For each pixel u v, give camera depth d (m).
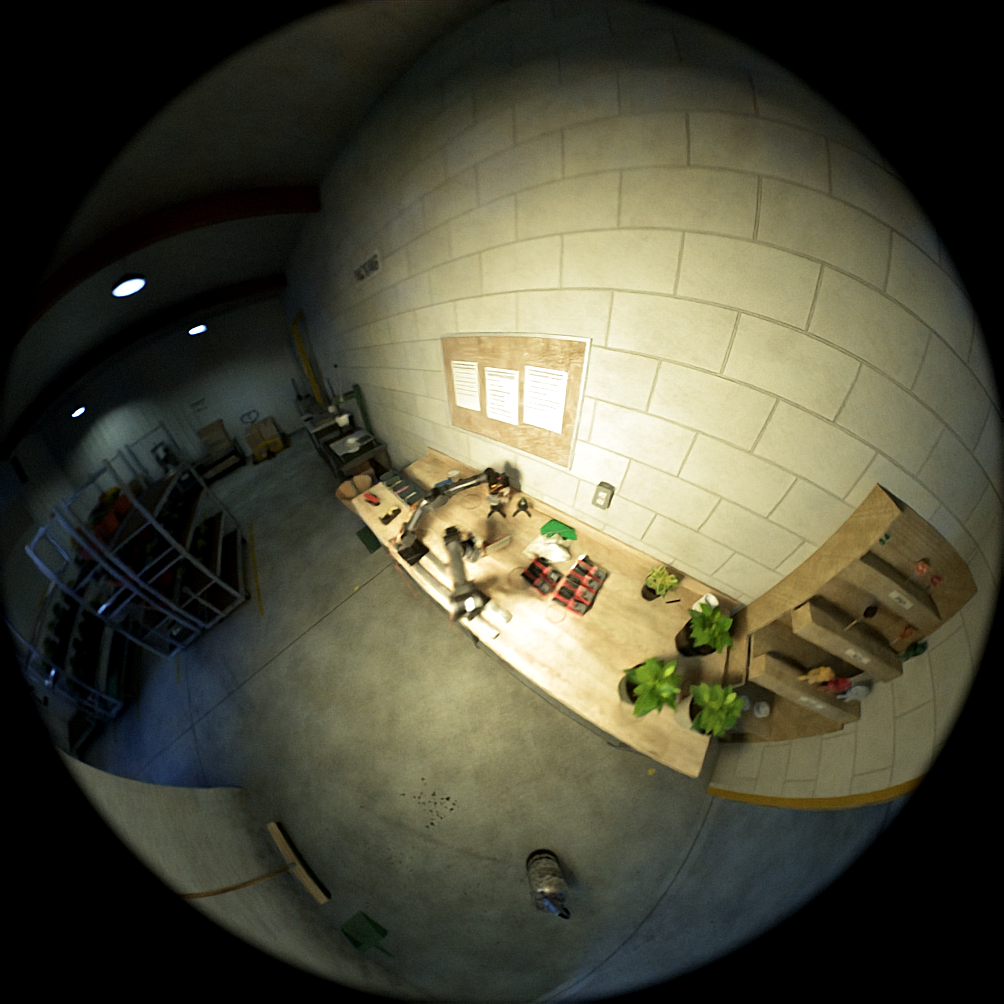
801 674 0.373
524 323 0.840
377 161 0.595
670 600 0.900
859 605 0.298
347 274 1.376
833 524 0.373
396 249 0.963
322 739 0.915
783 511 0.509
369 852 0.418
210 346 2.711
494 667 1.419
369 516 1.403
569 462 1.068
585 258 0.555
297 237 1.556
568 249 0.564
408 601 1.816
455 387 1.303
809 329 0.256
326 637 1.499
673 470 0.764
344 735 0.971
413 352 1.402
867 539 0.231
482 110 0.286
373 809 0.643
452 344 1.132
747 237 0.243
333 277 1.532
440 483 1.578
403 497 1.515
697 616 0.677
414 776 0.845
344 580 1.939
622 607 0.910
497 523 1.342
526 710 1.186
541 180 0.438
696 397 0.586
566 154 0.338
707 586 0.846
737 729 0.670
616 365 0.714
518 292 0.771
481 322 0.961
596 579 0.999
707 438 0.621
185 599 1.013
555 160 0.367
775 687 0.414
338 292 1.614
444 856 0.476
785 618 0.586
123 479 1.725
